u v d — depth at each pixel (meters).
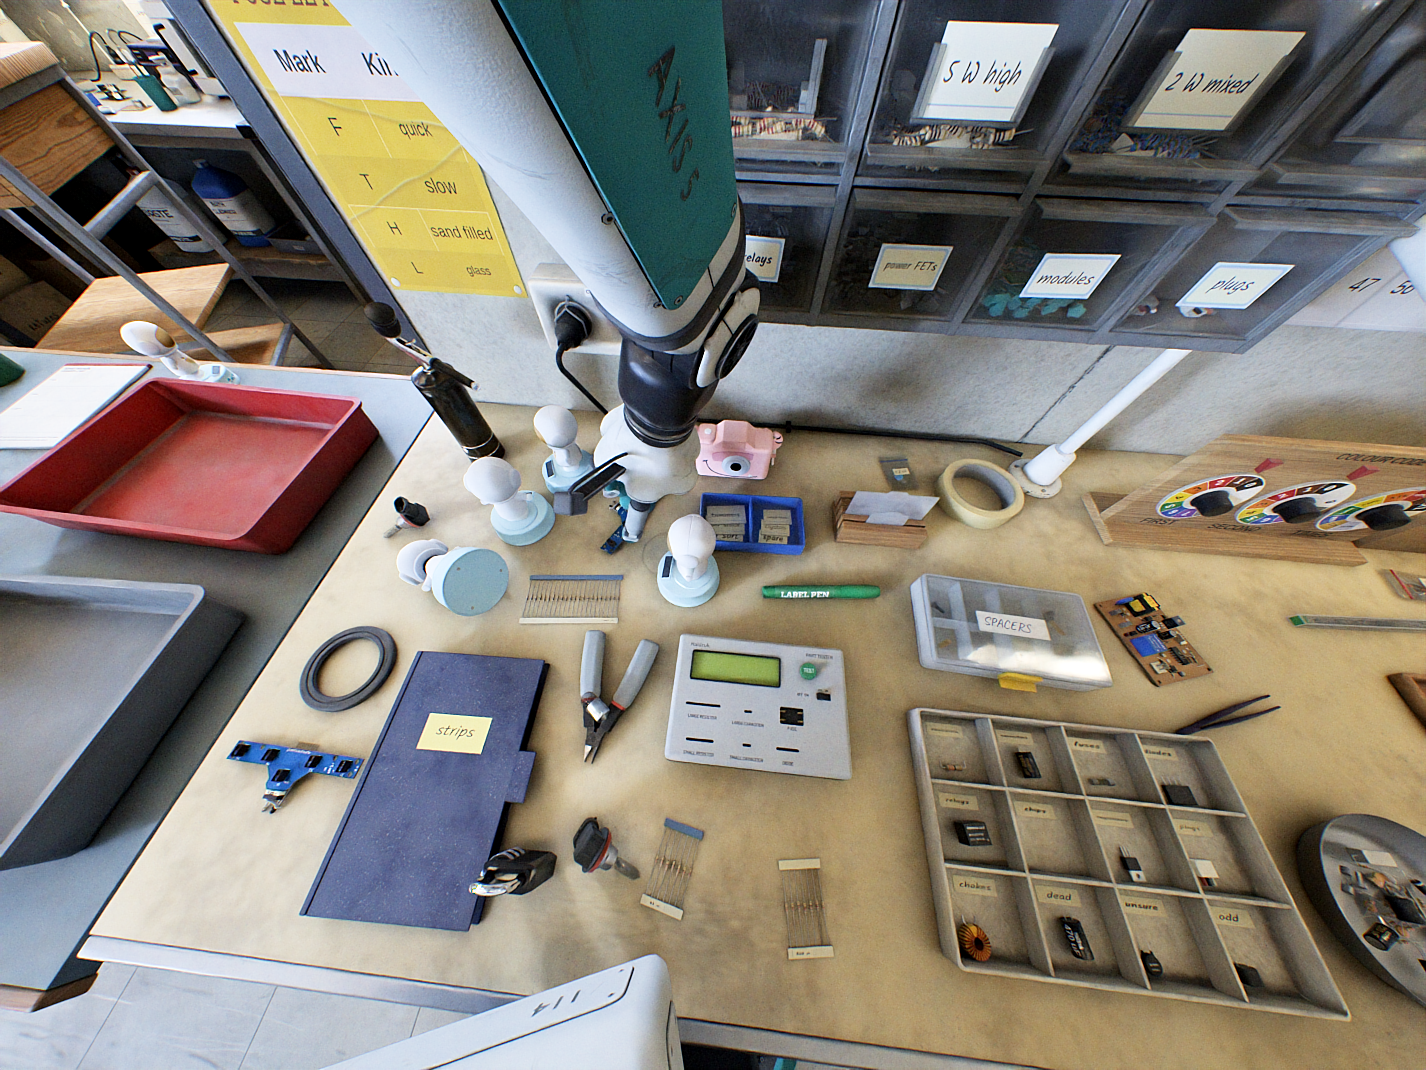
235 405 0.615
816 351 0.483
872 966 0.291
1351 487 0.396
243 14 0.295
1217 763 0.343
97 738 0.348
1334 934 0.300
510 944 0.295
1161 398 0.492
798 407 0.558
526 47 0.058
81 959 0.325
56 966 0.315
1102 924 0.302
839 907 0.308
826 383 0.520
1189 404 0.495
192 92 1.445
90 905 0.334
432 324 0.502
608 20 0.062
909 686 0.394
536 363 0.537
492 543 0.474
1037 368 0.474
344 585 0.444
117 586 0.420
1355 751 0.367
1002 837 0.328
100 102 1.450
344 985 0.284
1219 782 0.341
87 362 0.707
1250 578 0.460
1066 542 0.483
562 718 0.376
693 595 0.418
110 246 2.078
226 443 0.605
